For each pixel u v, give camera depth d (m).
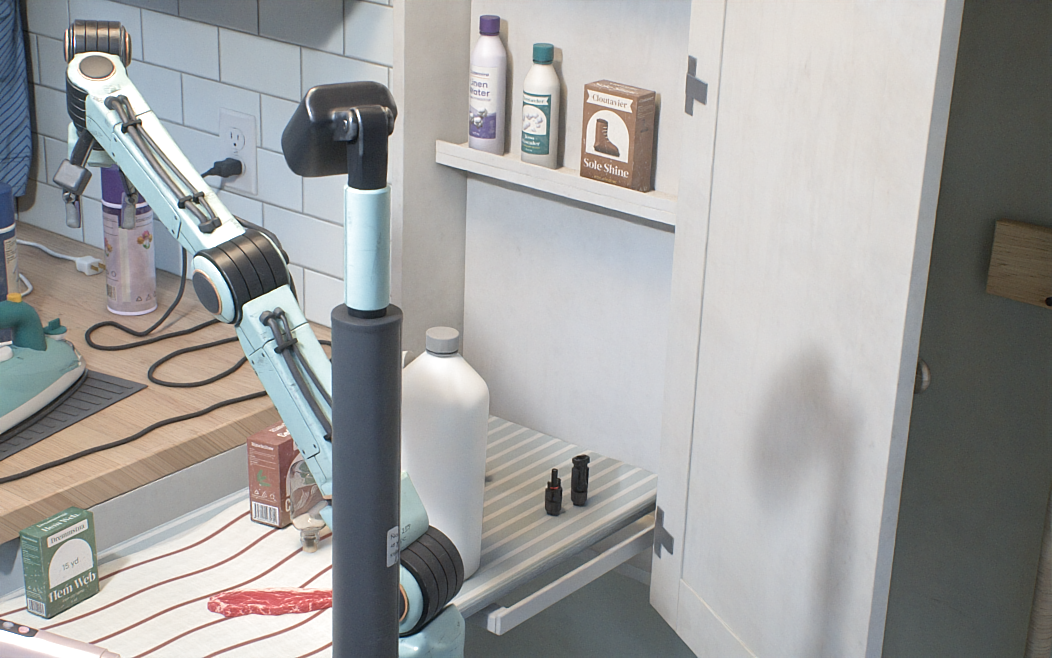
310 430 1.576
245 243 1.582
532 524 2.118
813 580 1.825
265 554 2.033
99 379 2.429
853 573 1.746
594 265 2.298
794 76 1.751
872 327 1.667
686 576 2.093
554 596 2.051
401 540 1.576
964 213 1.986
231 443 2.344
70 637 1.867
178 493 2.296
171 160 1.617
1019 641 2.093
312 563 2.018
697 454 2.031
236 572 1.995
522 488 2.200
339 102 1.370
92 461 2.219
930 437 2.088
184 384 2.422
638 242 2.246
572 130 2.260
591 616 2.486
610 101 2.155
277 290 1.584
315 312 2.638
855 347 1.703
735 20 1.845
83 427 2.304
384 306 1.398
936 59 1.532
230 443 2.342
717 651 2.034
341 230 2.559
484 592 1.979
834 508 1.771
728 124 1.881
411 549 1.585
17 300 2.293
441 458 1.930
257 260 1.576
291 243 2.628
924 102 1.554
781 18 1.762
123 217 1.840
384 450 1.430
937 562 2.129
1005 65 1.912
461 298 2.444
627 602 2.439
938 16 1.523
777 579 1.893
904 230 1.602
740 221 1.880
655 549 2.151
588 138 2.191
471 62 2.267
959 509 2.092
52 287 2.739
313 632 1.888
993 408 2.030
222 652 1.849
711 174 1.924
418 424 1.927
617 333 2.306
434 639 1.600
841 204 1.698
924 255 1.599
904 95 1.580
